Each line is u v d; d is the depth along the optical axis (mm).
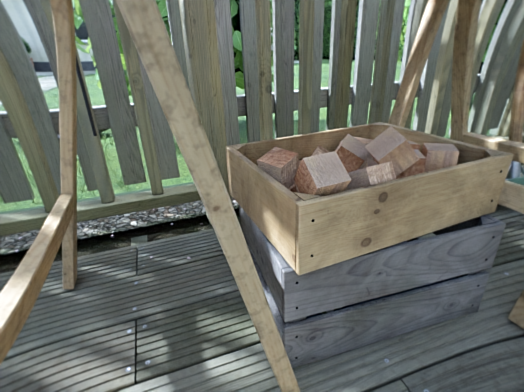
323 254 426
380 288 507
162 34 201
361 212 426
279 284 468
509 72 1573
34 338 608
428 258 513
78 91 734
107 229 964
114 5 696
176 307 666
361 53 1270
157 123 1108
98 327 622
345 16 884
